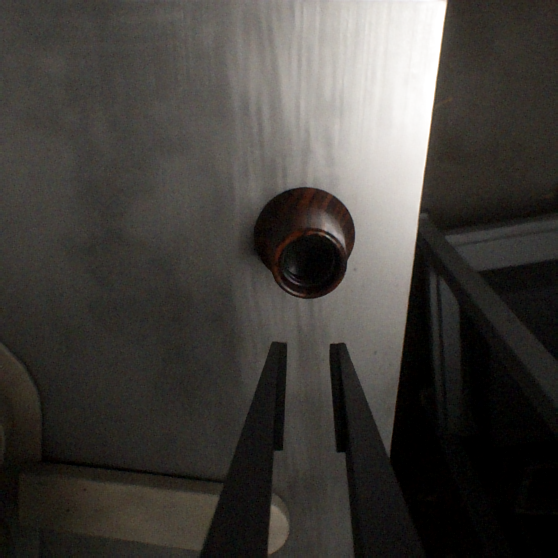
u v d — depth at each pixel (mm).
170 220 199
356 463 95
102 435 239
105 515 244
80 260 205
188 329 218
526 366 564
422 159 191
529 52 1009
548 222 927
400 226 201
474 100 1042
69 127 186
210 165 191
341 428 107
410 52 177
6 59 177
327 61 178
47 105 183
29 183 193
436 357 1035
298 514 259
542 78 1027
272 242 180
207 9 171
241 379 228
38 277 208
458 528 1419
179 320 216
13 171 191
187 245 203
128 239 202
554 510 1219
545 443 1383
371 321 217
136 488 238
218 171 192
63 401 232
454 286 792
